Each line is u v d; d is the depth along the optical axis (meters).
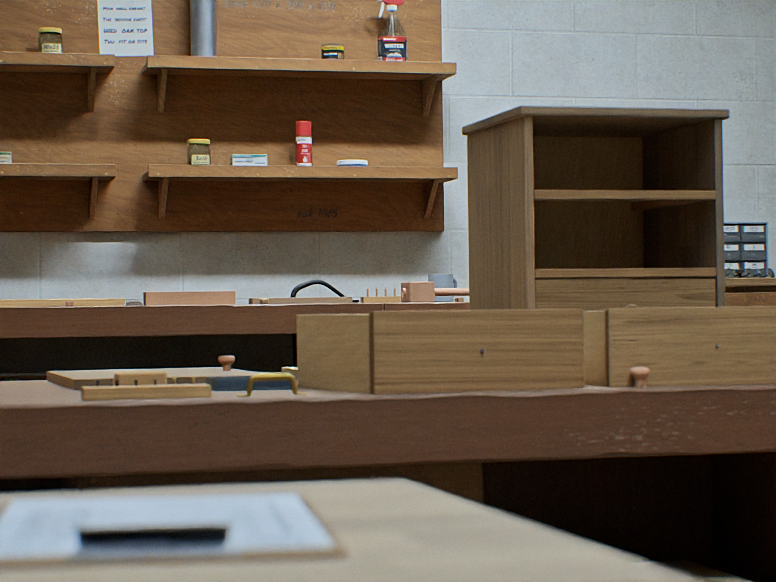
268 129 5.697
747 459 3.293
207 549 1.019
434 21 5.844
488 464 3.333
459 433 2.790
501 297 3.557
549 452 2.827
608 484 3.393
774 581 3.191
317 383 3.048
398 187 5.803
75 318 4.844
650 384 2.961
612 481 3.395
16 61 5.338
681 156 3.668
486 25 5.912
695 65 6.100
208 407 2.691
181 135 5.626
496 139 3.579
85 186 5.548
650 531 3.413
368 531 1.141
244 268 5.692
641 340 2.962
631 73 6.040
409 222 5.810
